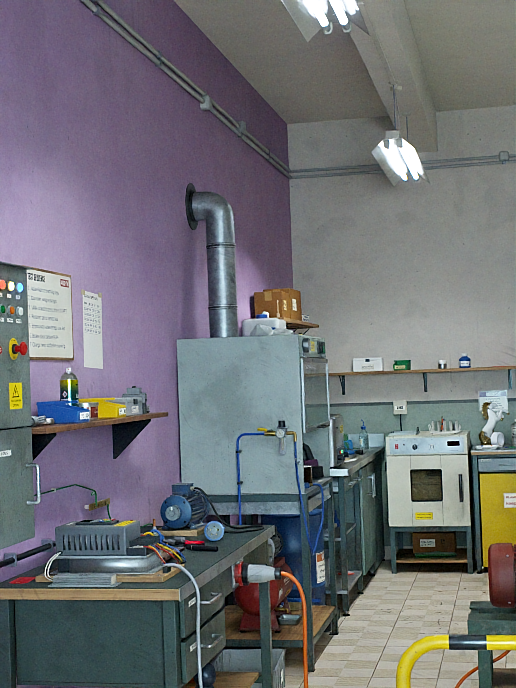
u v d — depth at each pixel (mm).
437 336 8634
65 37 4389
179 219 5832
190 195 6012
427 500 7975
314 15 4178
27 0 4046
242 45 6741
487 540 7942
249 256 7396
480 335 8567
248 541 4318
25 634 3565
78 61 4515
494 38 6785
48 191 4163
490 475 7945
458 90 8023
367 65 6151
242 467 5573
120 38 5033
